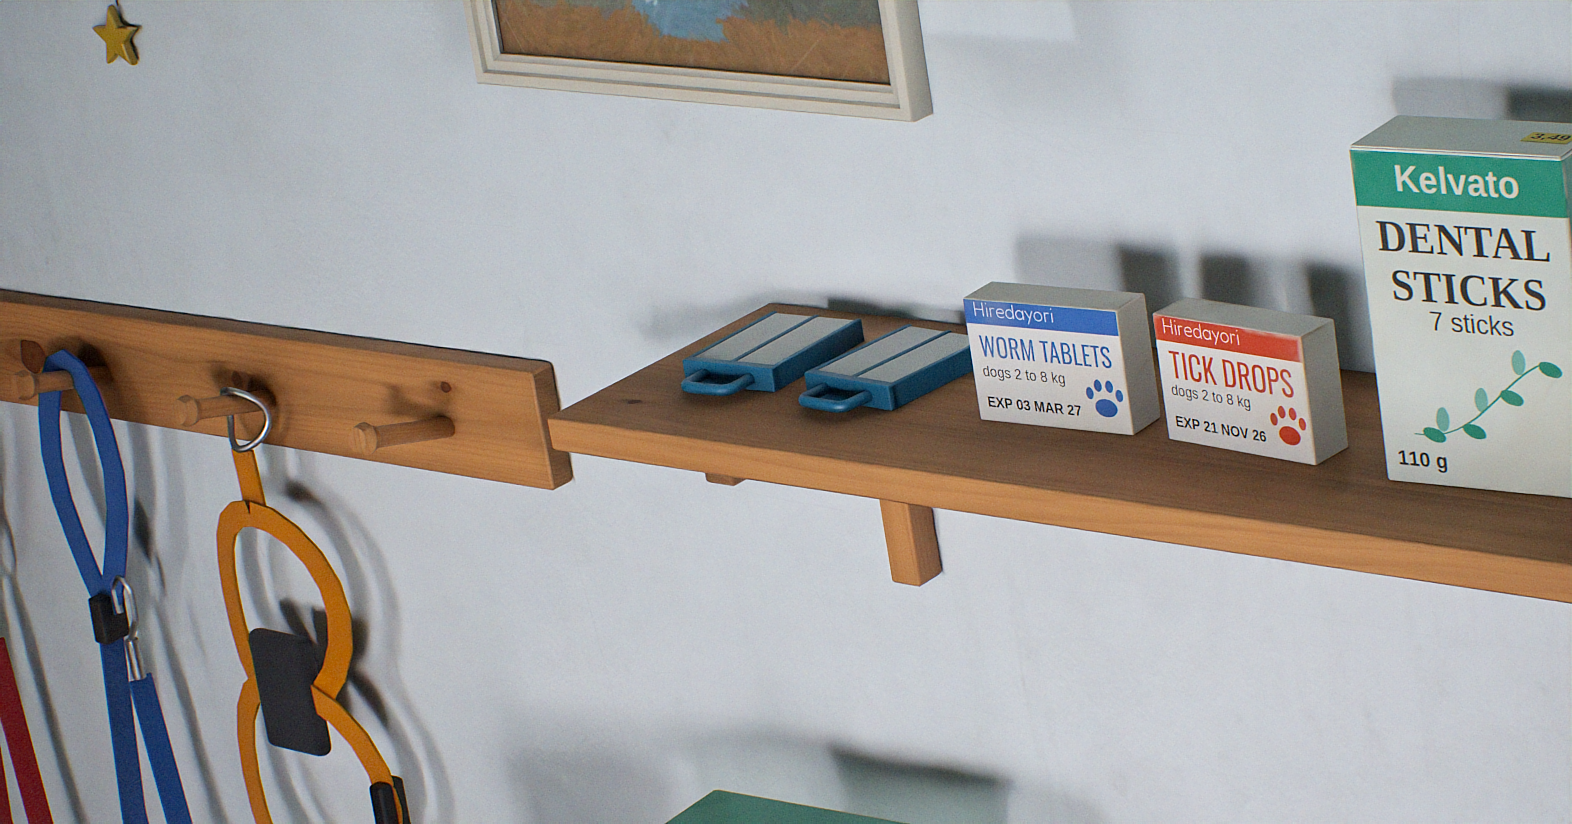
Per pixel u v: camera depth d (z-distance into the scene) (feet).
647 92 6.931
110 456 8.115
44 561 8.694
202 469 8.209
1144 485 5.909
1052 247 6.541
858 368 6.473
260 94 7.677
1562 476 5.595
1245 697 6.614
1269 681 6.568
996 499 6.026
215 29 7.696
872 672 7.158
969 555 6.904
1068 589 6.784
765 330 6.728
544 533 7.593
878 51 6.605
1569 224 5.450
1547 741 6.241
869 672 7.162
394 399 7.638
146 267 8.094
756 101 6.774
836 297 6.891
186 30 7.753
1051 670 6.875
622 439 6.507
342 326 7.761
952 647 7.008
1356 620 6.405
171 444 8.247
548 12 7.065
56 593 8.707
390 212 7.554
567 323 7.348
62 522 8.296
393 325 7.663
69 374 8.113
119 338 8.130
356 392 7.703
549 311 7.367
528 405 7.398
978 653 6.973
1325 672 6.485
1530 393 5.578
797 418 6.413
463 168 7.381
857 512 7.041
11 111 8.207
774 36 6.741
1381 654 6.396
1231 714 6.647
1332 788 6.561
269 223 7.794
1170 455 6.005
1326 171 6.133
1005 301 6.163
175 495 8.300
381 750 8.154
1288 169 6.179
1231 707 6.641
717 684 7.431
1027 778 7.003
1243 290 6.319
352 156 7.568
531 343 7.429
